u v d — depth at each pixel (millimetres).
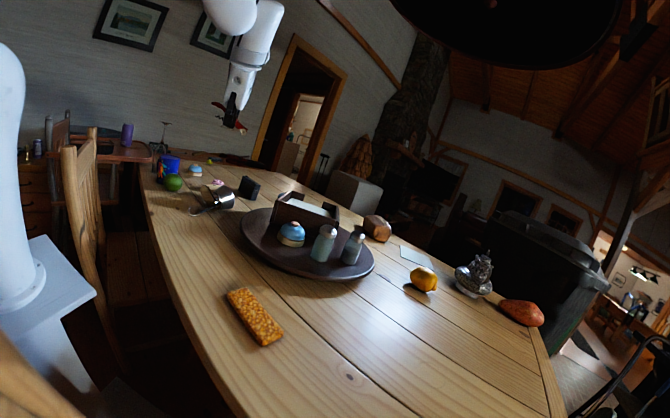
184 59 1304
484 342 454
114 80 981
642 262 3208
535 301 853
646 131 931
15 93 69
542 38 470
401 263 800
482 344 443
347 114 3068
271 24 317
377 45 2798
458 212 2471
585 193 3870
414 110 3805
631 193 1162
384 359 337
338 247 644
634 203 1089
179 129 1564
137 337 740
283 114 4399
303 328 353
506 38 598
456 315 552
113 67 928
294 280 478
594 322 3209
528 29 476
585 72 2364
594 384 1086
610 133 2810
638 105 1717
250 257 497
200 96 1565
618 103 2135
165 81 1285
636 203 1063
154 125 1385
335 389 257
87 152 429
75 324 570
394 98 3631
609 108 2422
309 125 7000
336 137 3128
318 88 3838
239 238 558
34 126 628
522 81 3947
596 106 2704
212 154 1795
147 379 599
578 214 4036
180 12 1061
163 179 671
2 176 80
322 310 415
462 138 6159
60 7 416
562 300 711
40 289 141
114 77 971
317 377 268
